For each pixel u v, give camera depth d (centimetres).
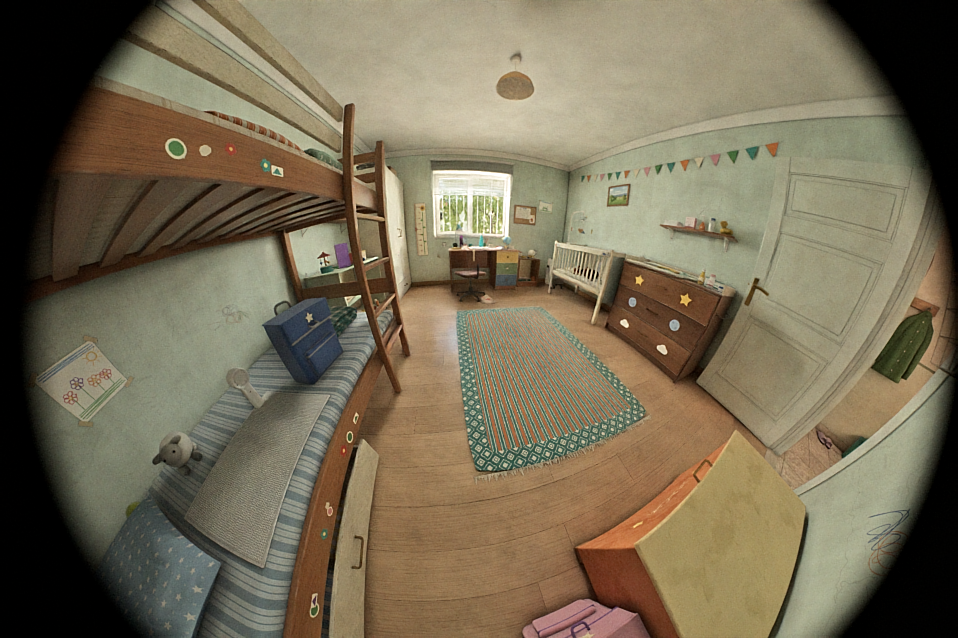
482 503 56.9
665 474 54.1
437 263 322.6
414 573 28.7
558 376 127.6
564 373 130.4
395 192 208.6
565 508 52.7
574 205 285.4
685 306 100.1
